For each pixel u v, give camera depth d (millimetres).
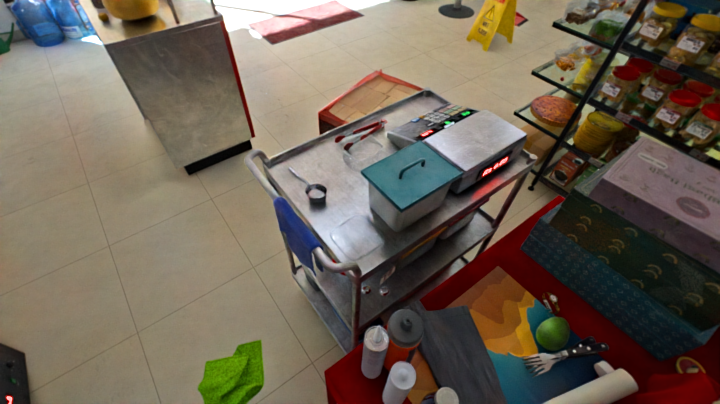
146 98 1808
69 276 1812
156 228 2012
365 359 751
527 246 1050
